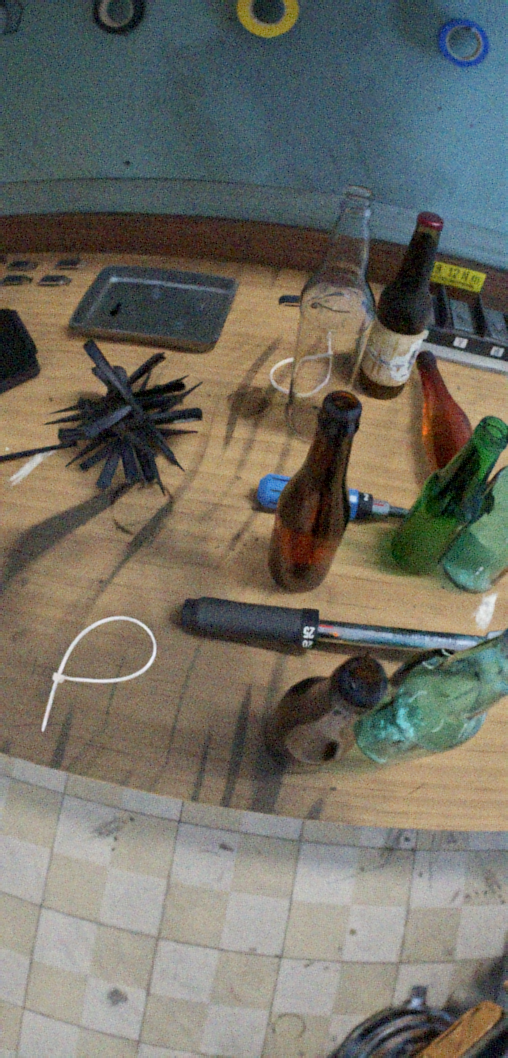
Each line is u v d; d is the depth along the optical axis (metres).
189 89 0.514
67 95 0.526
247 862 1.105
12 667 0.443
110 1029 0.870
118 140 0.586
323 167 0.588
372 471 0.557
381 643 0.428
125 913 1.030
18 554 0.498
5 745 0.408
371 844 1.126
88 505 0.527
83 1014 0.885
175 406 0.594
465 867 1.085
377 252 0.679
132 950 0.983
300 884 1.079
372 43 0.427
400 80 0.461
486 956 0.958
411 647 0.425
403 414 0.599
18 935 0.975
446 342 0.639
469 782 0.401
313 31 0.427
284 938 1.011
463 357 0.642
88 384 0.610
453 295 0.711
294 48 0.450
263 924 1.028
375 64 0.450
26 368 0.596
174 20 0.432
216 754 0.415
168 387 0.517
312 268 0.725
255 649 0.460
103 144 0.593
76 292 0.702
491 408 0.612
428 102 0.477
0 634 0.457
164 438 0.571
